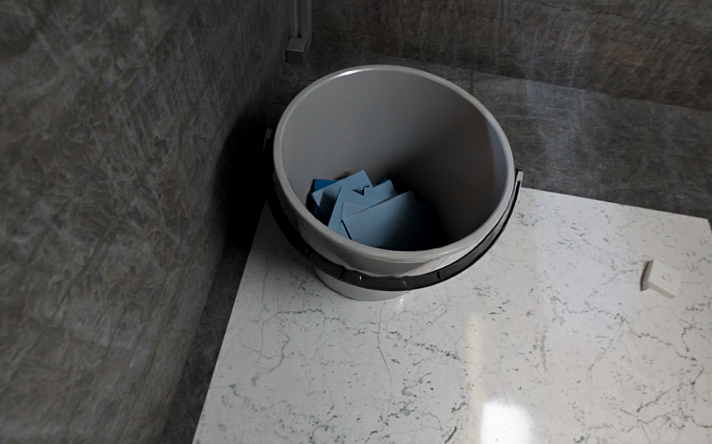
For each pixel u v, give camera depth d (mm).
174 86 395
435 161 615
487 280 663
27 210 242
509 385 588
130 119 331
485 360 602
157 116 373
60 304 286
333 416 548
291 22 819
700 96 876
